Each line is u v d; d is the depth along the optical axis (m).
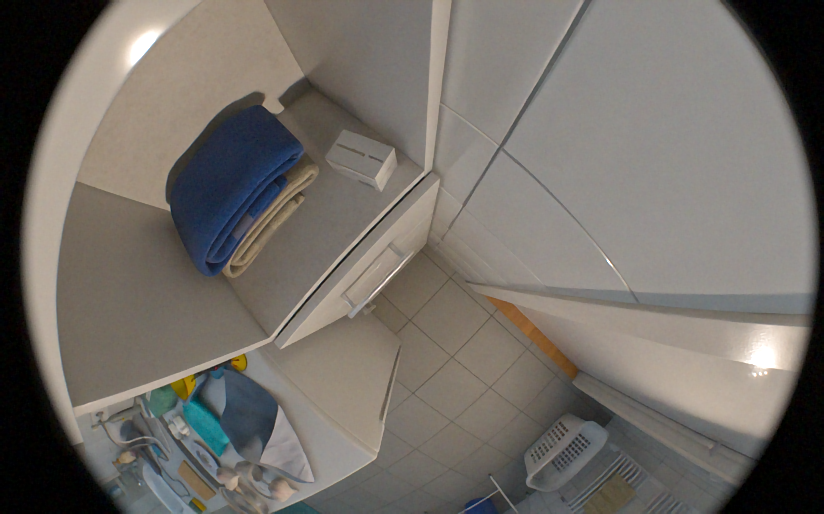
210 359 0.174
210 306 0.233
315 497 1.011
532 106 0.130
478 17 0.093
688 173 0.067
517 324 1.169
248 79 0.235
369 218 0.320
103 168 0.100
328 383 0.429
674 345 0.145
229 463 0.296
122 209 0.146
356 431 0.353
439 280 1.193
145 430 0.272
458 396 1.127
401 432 1.100
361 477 1.052
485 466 1.065
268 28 0.187
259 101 0.286
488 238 0.429
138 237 0.163
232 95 0.234
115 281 0.102
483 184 0.281
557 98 0.110
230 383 0.321
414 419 1.111
